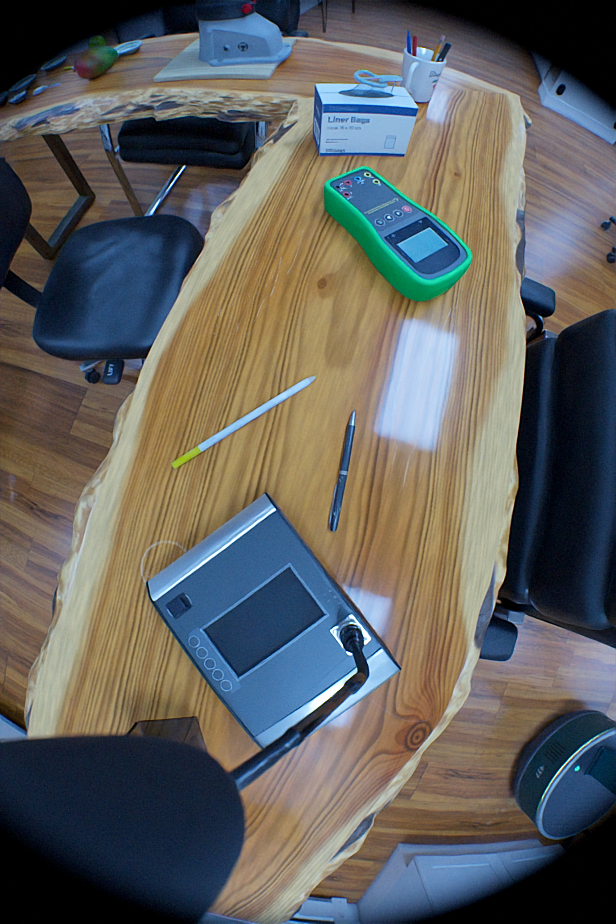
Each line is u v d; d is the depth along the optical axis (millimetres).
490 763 980
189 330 396
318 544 360
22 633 1032
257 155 473
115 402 1170
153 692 332
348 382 388
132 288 744
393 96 362
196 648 296
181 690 333
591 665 1037
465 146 466
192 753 54
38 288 1249
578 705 1010
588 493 377
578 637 1057
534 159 1446
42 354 1199
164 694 332
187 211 1310
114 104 502
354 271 412
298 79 494
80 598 346
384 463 374
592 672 1032
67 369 1189
